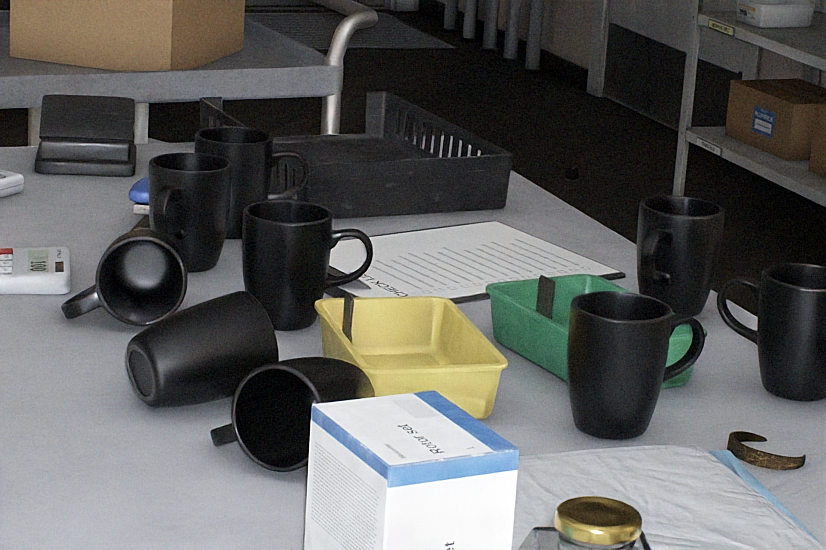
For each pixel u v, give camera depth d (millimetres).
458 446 1281
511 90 7106
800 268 1854
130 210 2288
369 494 1270
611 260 2220
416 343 1878
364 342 1864
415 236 2244
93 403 1711
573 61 7270
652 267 1974
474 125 6541
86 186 2374
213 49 2853
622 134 6554
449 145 2522
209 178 2041
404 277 2095
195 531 1480
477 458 1272
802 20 5513
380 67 7347
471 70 7401
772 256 5295
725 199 5834
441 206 2357
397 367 1686
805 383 1808
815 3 5804
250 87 2726
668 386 1832
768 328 1809
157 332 1686
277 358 1719
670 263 2006
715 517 1551
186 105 6552
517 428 1718
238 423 1595
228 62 2861
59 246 2138
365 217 2323
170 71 2670
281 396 1647
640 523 1202
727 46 6300
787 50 5233
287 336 1908
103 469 1578
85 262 2090
